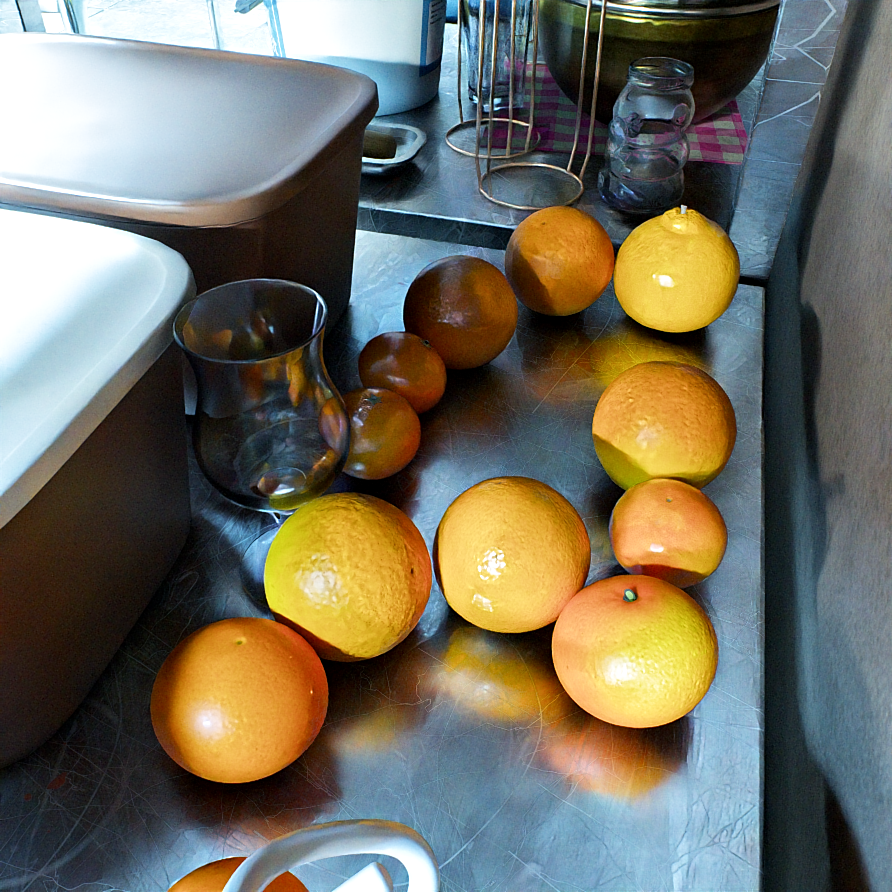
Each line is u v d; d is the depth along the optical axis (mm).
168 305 377
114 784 382
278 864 271
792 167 641
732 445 483
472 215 786
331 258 592
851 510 458
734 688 421
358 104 554
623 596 389
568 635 390
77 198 457
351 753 394
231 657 356
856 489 456
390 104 954
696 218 603
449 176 847
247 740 345
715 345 636
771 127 627
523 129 932
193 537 492
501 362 618
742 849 363
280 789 381
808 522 551
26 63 613
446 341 568
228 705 345
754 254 691
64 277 398
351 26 887
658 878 354
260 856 269
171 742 350
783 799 486
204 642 365
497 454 546
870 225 534
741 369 614
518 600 400
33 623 347
